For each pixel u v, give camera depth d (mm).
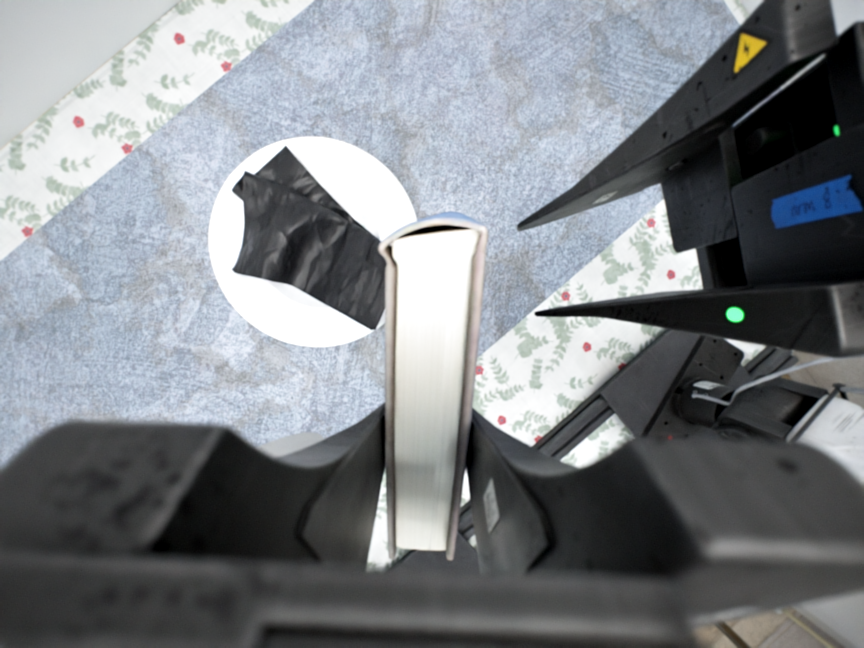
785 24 80
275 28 426
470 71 447
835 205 88
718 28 468
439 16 439
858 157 80
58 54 376
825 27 78
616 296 484
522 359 479
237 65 425
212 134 428
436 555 451
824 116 104
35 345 429
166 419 447
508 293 471
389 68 439
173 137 425
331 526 64
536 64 453
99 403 439
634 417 459
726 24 469
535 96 455
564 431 463
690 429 456
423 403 113
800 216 98
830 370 1139
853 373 1080
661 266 486
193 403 448
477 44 445
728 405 382
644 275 485
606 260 479
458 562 454
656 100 468
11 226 418
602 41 457
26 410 433
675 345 457
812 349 90
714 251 156
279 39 426
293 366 455
